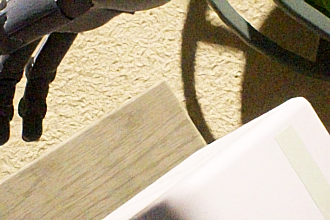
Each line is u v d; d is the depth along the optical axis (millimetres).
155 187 372
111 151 700
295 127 364
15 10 463
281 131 356
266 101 813
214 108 804
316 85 822
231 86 809
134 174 701
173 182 341
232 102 807
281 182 343
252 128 358
